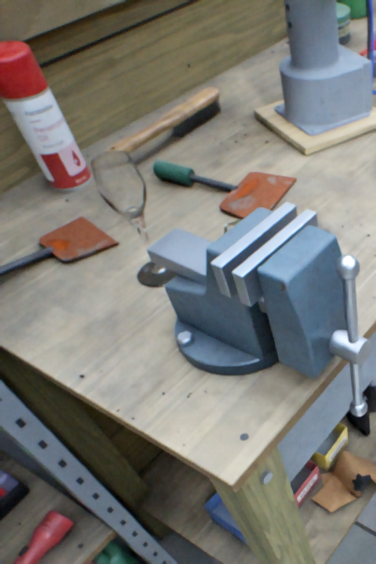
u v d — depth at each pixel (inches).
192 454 19.95
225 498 24.43
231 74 40.47
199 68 39.01
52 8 28.78
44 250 26.86
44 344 23.56
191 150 33.64
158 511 49.06
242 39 41.19
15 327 24.24
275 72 40.55
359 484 47.96
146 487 49.65
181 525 48.18
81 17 30.20
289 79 31.97
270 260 17.38
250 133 34.84
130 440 49.66
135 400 21.56
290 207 19.05
